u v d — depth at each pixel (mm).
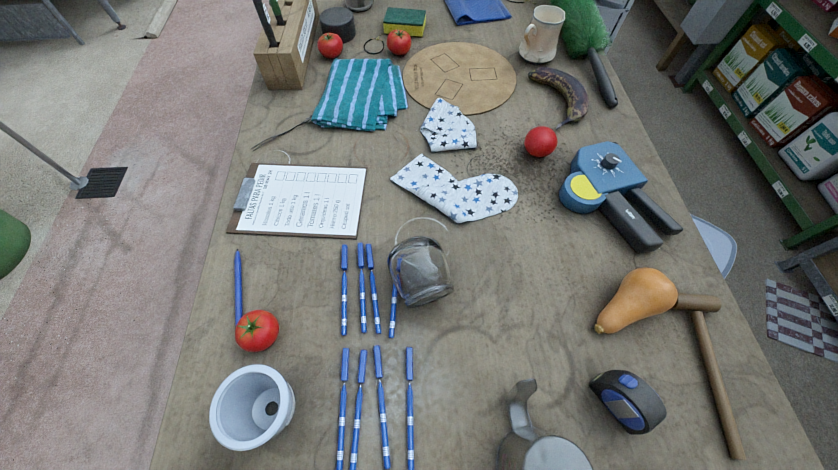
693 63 1903
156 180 1751
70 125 1960
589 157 606
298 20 746
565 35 795
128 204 1681
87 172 1786
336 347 492
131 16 2498
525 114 713
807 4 1469
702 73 1860
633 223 542
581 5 774
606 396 427
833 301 1270
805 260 1356
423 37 851
